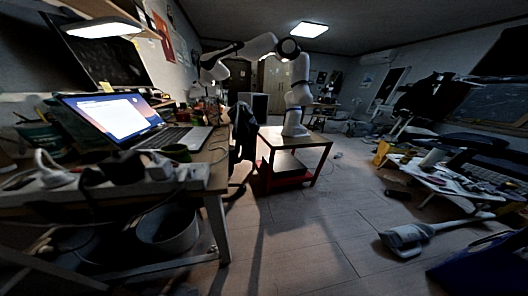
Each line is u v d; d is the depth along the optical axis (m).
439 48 2.557
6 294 0.292
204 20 2.498
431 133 2.318
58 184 0.246
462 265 0.574
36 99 0.498
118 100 0.480
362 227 0.909
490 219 1.029
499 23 1.974
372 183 1.362
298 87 0.822
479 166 1.529
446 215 1.041
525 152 1.855
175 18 1.902
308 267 0.688
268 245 0.773
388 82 3.301
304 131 1.048
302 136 1.037
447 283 0.628
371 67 3.801
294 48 0.677
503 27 1.953
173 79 1.713
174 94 1.716
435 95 2.125
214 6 2.031
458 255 0.613
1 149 0.318
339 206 1.065
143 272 0.565
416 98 2.098
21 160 0.377
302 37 3.032
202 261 0.611
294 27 2.565
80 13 0.666
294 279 0.641
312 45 3.532
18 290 0.291
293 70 0.791
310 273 0.666
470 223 0.986
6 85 0.433
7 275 0.234
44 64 0.525
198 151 0.471
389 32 2.538
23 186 0.242
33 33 0.500
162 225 0.752
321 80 4.603
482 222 1.000
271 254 0.732
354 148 2.193
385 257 0.749
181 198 0.303
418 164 1.299
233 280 0.626
